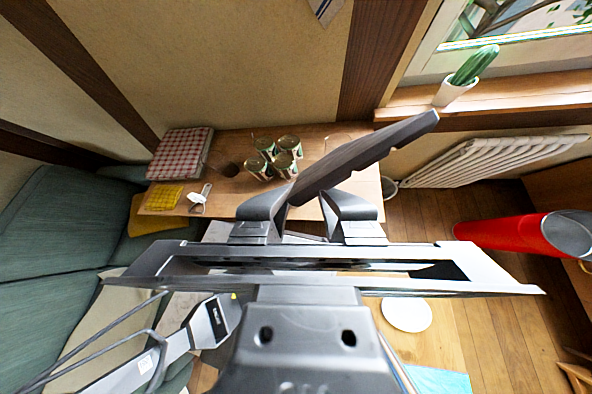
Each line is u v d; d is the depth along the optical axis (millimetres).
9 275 621
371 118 567
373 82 433
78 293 798
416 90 523
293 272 426
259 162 456
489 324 901
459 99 484
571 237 738
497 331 886
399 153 799
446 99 455
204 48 371
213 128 644
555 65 454
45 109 599
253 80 444
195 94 500
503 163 677
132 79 459
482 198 1149
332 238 96
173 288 60
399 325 613
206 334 259
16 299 634
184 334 243
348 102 503
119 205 953
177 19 321
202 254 63
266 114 573
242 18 315
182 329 245
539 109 449
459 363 562
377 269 77
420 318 617
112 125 678
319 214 471
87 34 354
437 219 1143
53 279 730
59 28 344
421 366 573
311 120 593
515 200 1112
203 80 451
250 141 623
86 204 819
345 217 73
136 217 869
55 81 477
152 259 62
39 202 681
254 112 566
